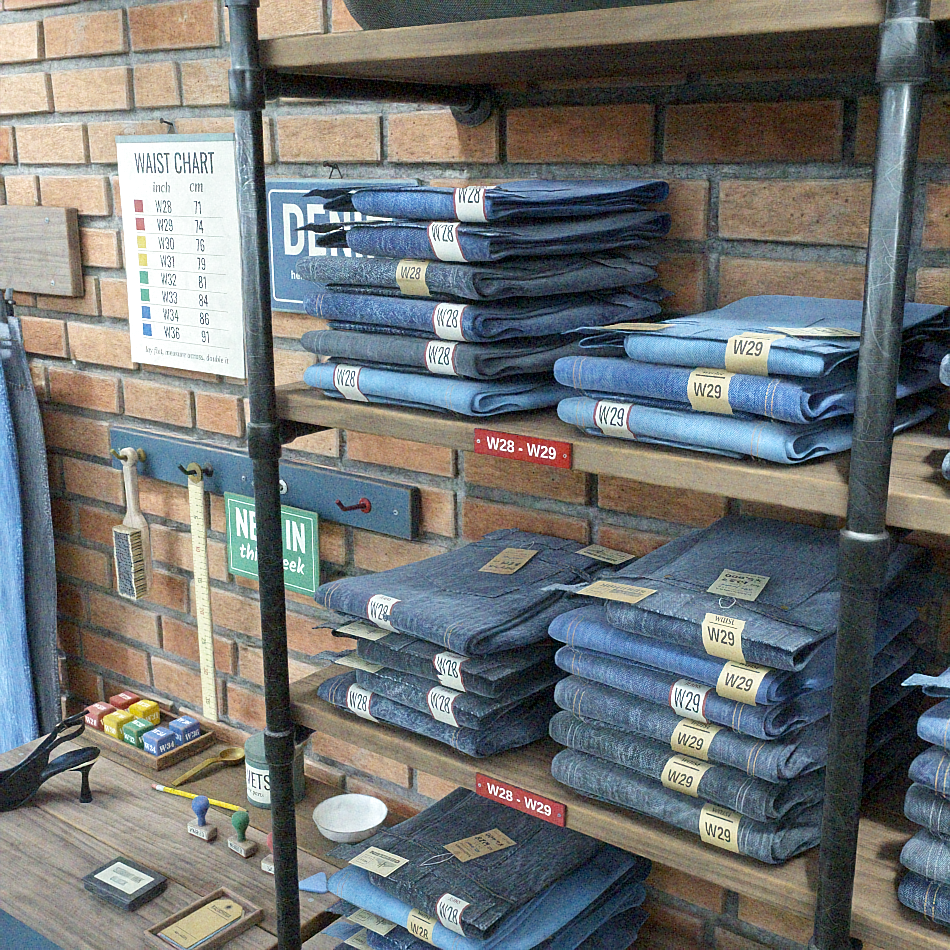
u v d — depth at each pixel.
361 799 1.722
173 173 1.741
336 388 1.175
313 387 1.259
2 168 2.030
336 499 1.655
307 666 1.801
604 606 1.042
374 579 1.296
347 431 1.647
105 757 1.905
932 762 0.890
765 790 0.992
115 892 1.520
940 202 1.116
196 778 1.835
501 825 1.397
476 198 1.027
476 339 1.062
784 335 0.907
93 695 2.184
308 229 1.169
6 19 1.938
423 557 1.609
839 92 1.159
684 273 1.286
